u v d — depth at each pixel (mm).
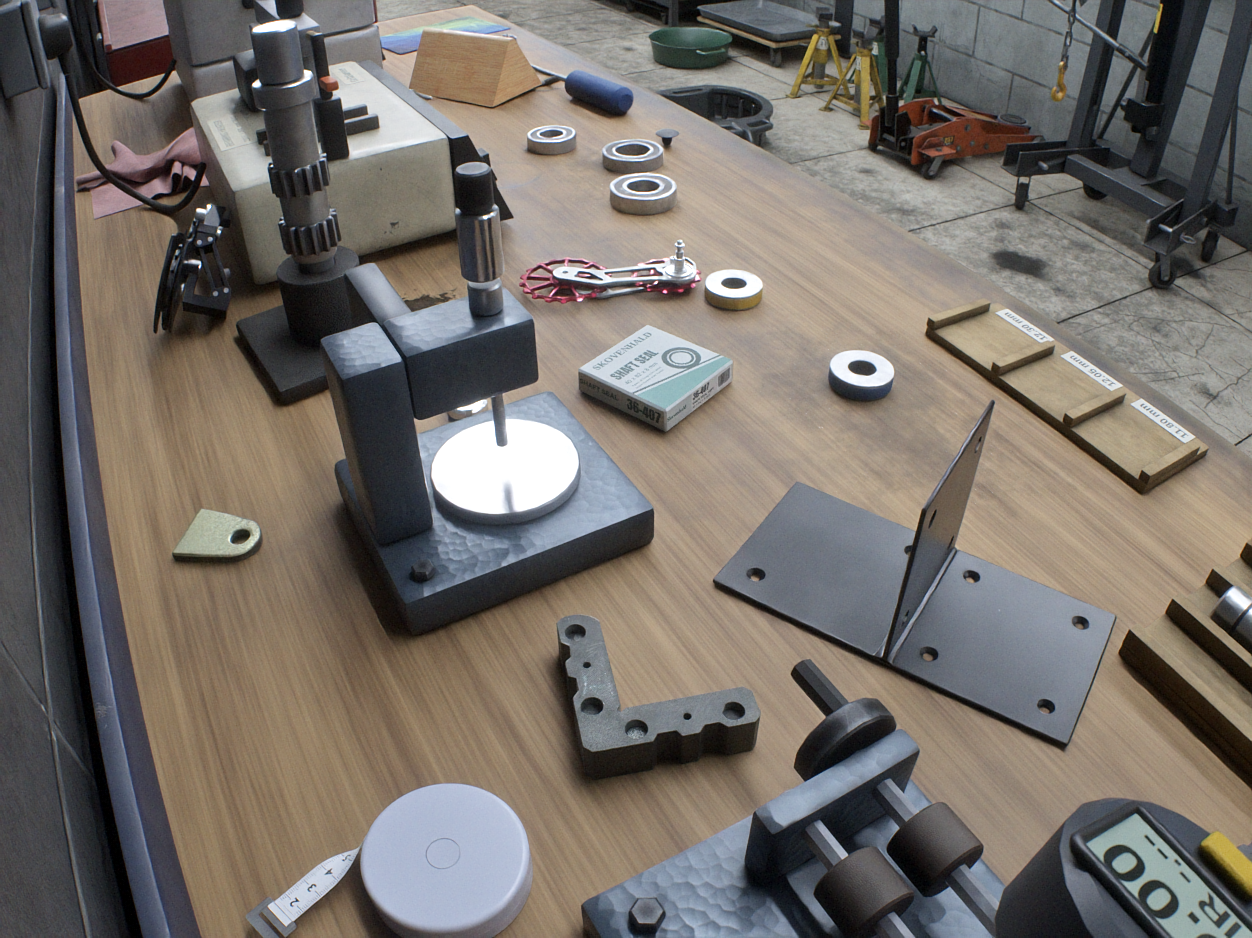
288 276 648
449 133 769
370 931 364
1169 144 2956
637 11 4960
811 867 363
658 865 367
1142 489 557
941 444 599
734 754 430
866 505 557
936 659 464
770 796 413
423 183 771
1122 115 3088
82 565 455
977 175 3182
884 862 318
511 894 359
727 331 702
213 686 460
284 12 721
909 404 632
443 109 1099
